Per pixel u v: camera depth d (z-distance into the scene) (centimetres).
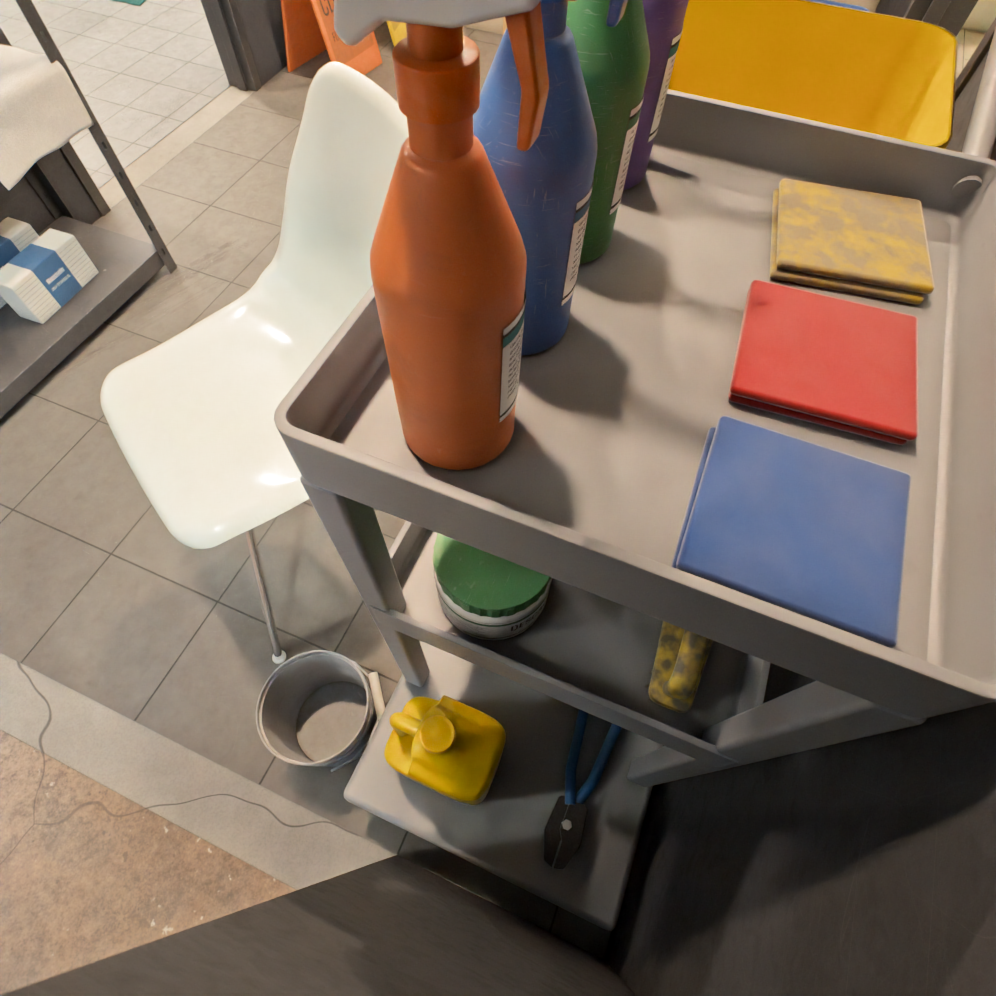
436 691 101.5
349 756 103.2
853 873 42.8
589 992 63.4
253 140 213.6
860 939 39.5
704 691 66.5
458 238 26.3
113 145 211.0
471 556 62.4
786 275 51.0
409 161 24.9
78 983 20.8
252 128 217.6
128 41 249.7
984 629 32.2
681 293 50.8
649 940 78.9
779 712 47.0
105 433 147.7
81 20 258.8
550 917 98.9
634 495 40.6
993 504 35.4
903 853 38.6
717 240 54.5
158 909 98.8
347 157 80.1
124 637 121.8
